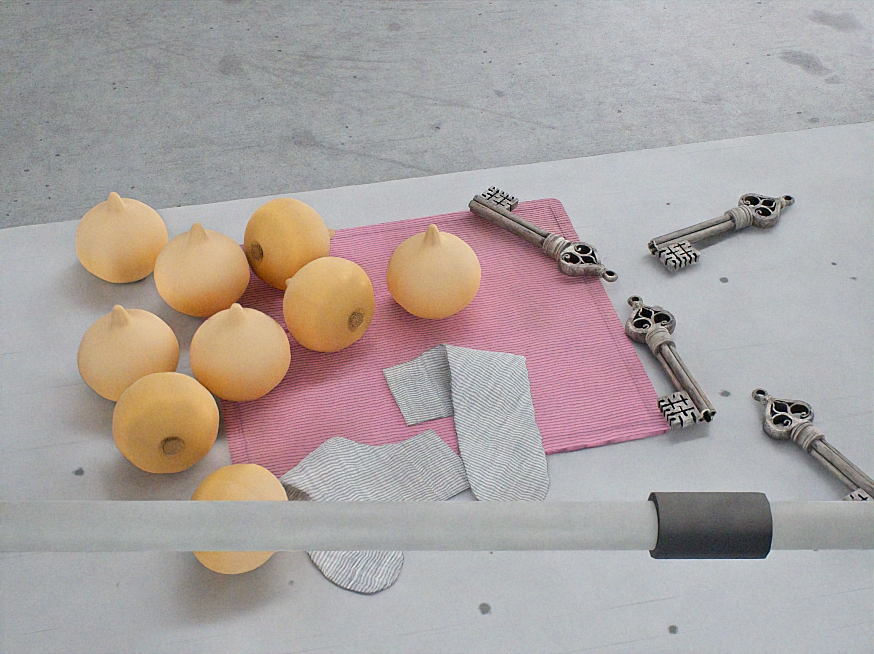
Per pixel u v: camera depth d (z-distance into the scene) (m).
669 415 1.073
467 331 1.156
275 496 0.956
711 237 1.249
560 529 0.763
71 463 1.059
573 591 0.972
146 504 0.755
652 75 2.850
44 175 2.616
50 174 2.618
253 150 2.670
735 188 1.300
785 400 1.085
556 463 1.057
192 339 1.086
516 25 2.991
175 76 2.855
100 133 2.712
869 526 0.776
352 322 1.102
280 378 1.081
